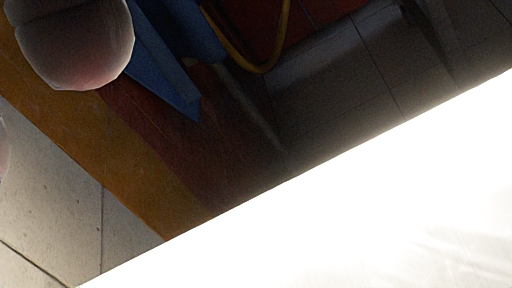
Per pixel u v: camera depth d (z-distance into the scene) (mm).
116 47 109
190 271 262
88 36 106
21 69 644
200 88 1225
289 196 261
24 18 105
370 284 217
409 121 254
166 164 881
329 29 1916
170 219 799
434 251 212
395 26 1773
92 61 108
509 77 242
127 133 807
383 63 1703
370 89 1665
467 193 220
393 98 1606
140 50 916
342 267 226
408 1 1553
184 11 960
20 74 637
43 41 105
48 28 104
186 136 1011
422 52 1655
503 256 199
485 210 212
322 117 1689
